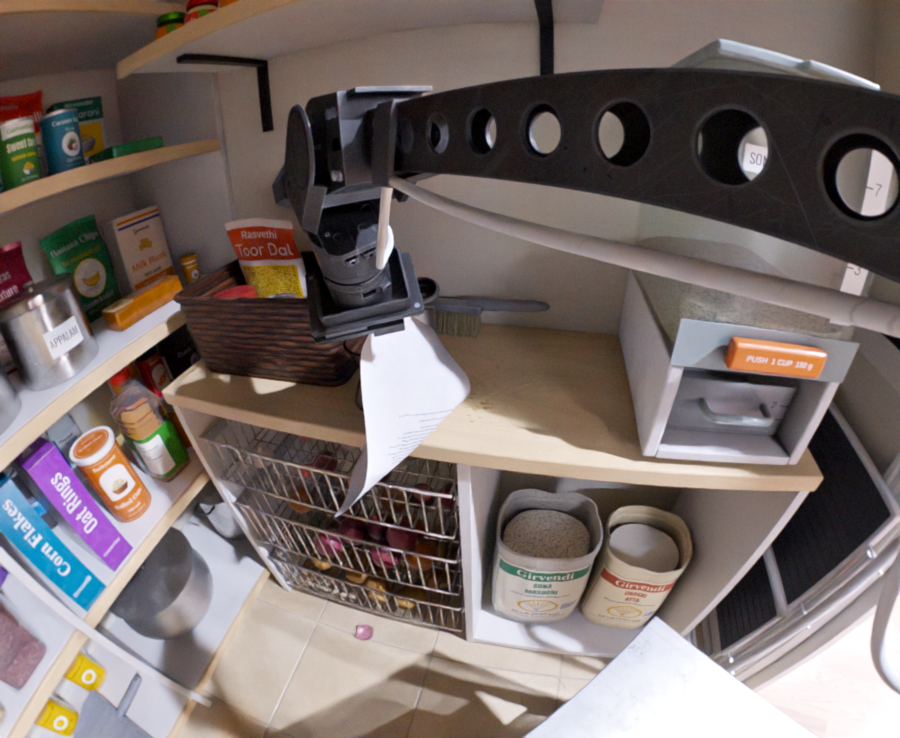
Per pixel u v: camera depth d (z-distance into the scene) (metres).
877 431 0.442
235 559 0.998
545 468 0.491
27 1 0.195
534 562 0.735
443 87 0.590
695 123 0.066
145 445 0.659
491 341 0.742
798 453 0.406
